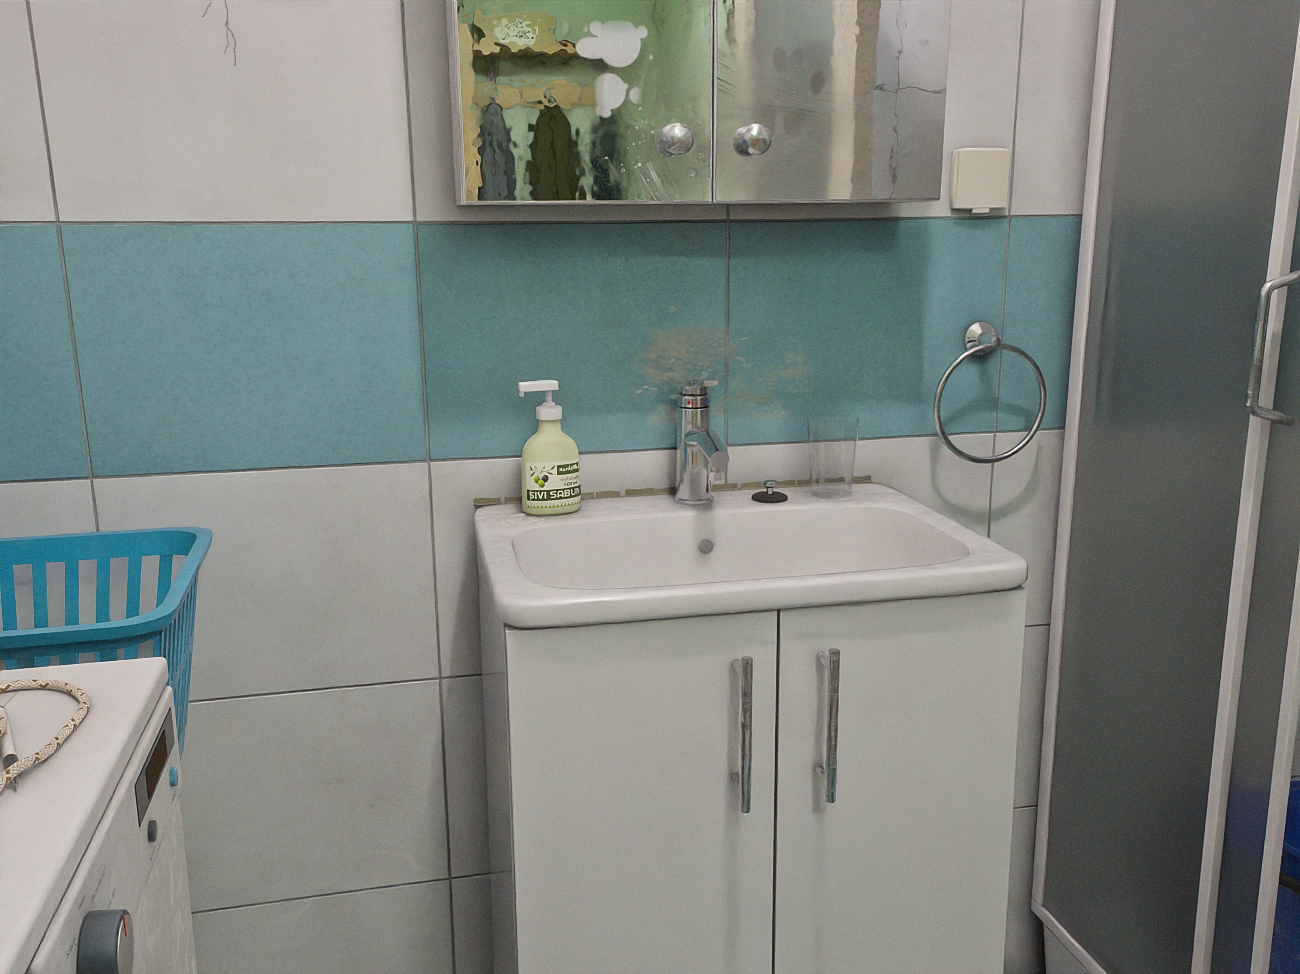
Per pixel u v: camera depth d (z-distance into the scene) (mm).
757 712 1224
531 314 1486
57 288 1362
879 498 1538
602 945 1246
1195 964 1467
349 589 1516
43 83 1313
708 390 1491
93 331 1380
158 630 1108
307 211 1401
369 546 1509
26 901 639
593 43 1289
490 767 1504
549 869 1212
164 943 938
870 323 1589
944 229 1582
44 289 1360
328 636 1524
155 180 1359
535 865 1208
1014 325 1636
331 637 1525
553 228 1468
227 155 1369
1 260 1344
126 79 1329
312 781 1563
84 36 1311
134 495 1432
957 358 1578
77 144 1334
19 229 1340
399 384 1470
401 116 1400
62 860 684
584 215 1473
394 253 1434
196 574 1244
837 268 1561
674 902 1254
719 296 1534
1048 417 1680
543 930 1227
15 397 1379
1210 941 1450
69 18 1305
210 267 1392
